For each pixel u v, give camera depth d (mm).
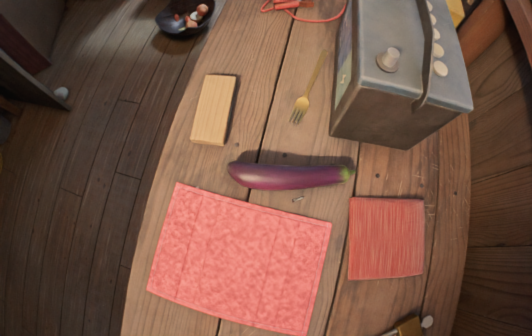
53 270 1161
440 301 398
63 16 1743
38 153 1366
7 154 1352
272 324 384
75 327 1072
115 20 1694
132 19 1692
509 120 451
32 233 1212
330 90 512
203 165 462
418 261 414
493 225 451
